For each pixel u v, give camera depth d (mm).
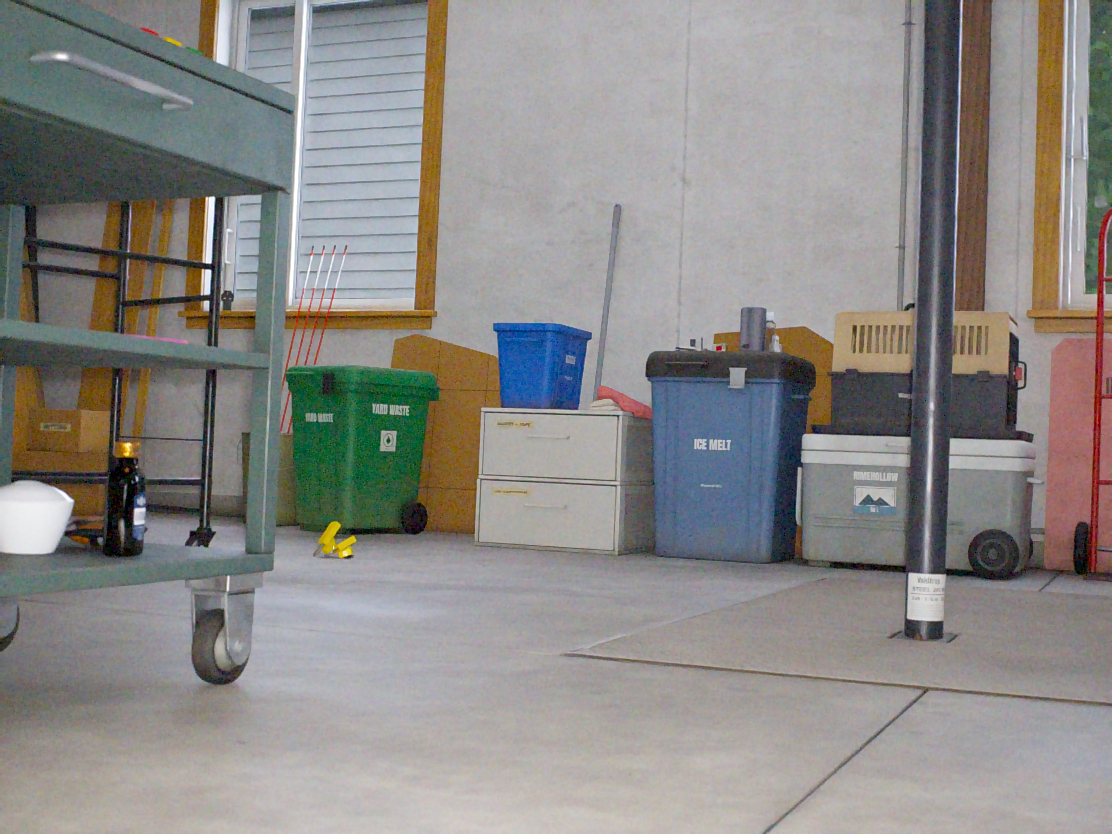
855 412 4545
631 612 3028
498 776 1446
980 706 1982
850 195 5218
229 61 6399
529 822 1269
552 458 4842
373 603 2999
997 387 4375
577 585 3604
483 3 5820
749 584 3828
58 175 1889
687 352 4715
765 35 5363
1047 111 4947
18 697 1754
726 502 4668
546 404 4920
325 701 1828
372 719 1721
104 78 1612
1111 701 2027
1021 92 5000
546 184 5680
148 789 1326
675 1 5505
